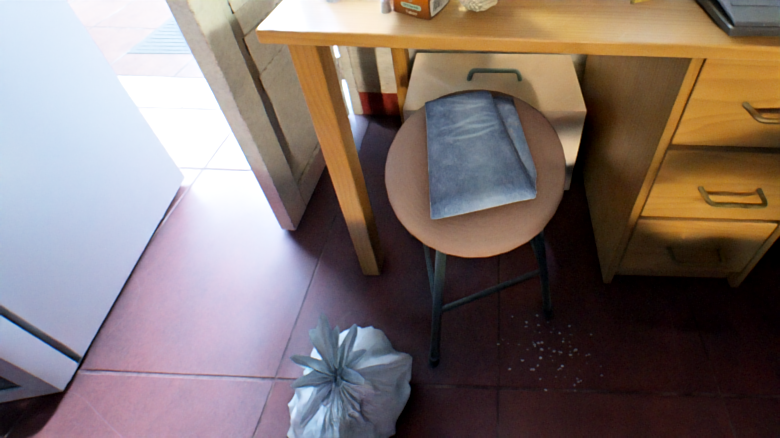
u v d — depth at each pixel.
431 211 0.558
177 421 0.702
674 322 0.849
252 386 0.744
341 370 0.640
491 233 0.568
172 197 1.039
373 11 0.533
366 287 0.891
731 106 0.586
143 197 0.940
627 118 0.786
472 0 0.503
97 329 0.796
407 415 0.717
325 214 1.033
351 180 0.709
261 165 0.839
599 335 0.826
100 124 0.834
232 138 1.231
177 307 0.848
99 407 0.714
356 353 0.621
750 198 0.714
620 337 0.824
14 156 0.663
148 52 1.573
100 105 0.837
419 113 0.760
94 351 0.781
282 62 0.909
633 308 0.869
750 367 0.786
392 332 0.822
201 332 0.813
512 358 0.790
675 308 0.871
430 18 0.515
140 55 1.561
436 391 0.746
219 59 0.687
